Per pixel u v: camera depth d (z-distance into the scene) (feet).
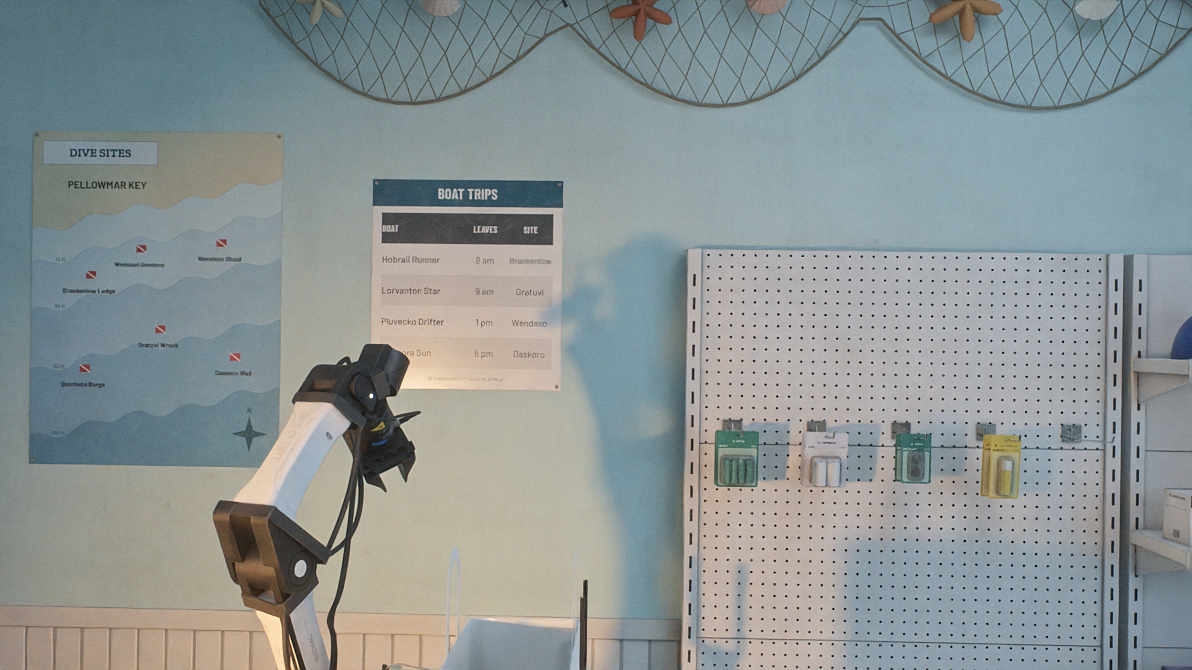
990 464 7.359
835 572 7.790
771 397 7.803
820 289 7.793
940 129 7.940
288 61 8.080
